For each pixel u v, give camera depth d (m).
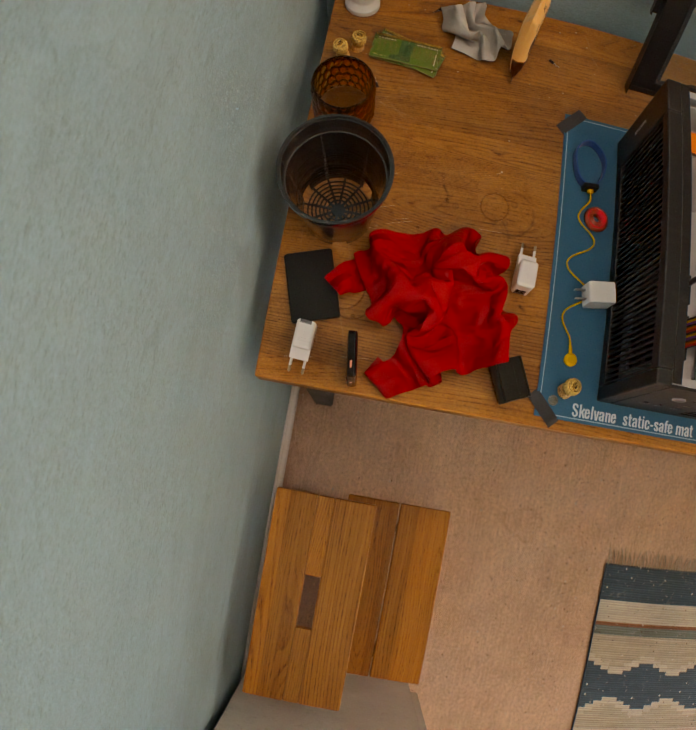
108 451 0.498
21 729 0.376
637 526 1.670
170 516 0.710
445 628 1.648
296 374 0.914
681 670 1.606
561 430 0.897
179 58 0.485
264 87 0.787
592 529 1.673
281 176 0.811
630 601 1.639
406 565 1.430
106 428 0.487
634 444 0.899
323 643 1.171
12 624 0.362
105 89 0.375
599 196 0.937
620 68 0.969
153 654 0.710
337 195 0.946
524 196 0.941
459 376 0.909
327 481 1.705
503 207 0.939
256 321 1.033
